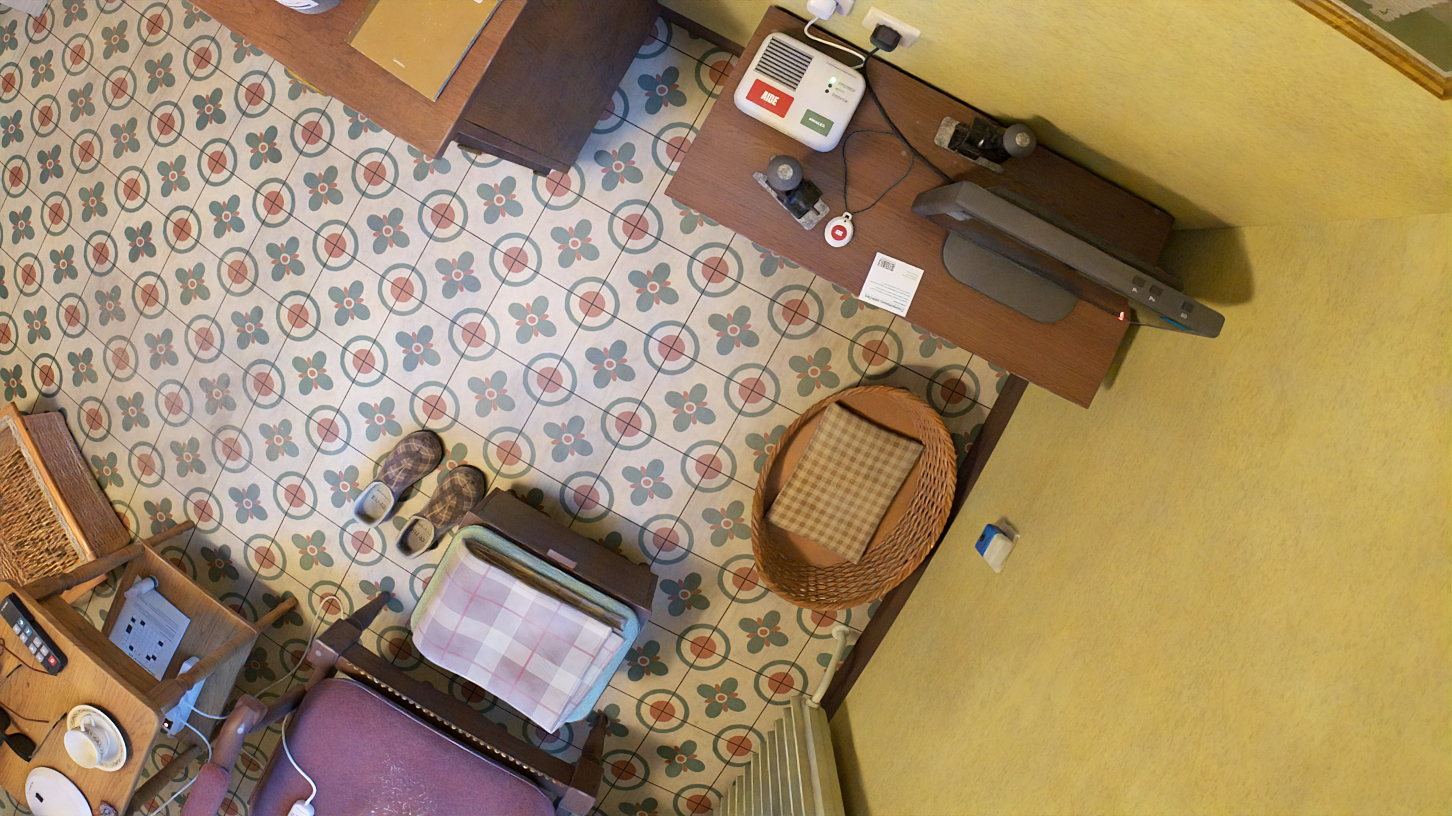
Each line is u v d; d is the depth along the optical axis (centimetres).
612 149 183.8
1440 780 37.5
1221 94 79.3
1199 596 77.7
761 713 158.0
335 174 182.4
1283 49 64.8
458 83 97.1
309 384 172.6
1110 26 79.7
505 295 177.3
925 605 142.9
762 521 162.9
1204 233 124.4
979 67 112.0
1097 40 84.4
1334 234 90.6
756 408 172.6
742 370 174.3
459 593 129.4
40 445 154.8
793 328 176.1
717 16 161.7
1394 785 40.7
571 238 179.9
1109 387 127.9
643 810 152.3
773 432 171.6
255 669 157.5
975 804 87.5
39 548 159.4
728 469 169.9
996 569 125.4
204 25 189.6
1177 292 93.1
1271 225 106.1
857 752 126.8
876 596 149.2
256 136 184.0
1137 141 105.5
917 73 129.7
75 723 98.6
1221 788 56.1
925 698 119.3
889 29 112.9
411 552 163.0
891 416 171.0
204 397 171.3
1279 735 54.6
